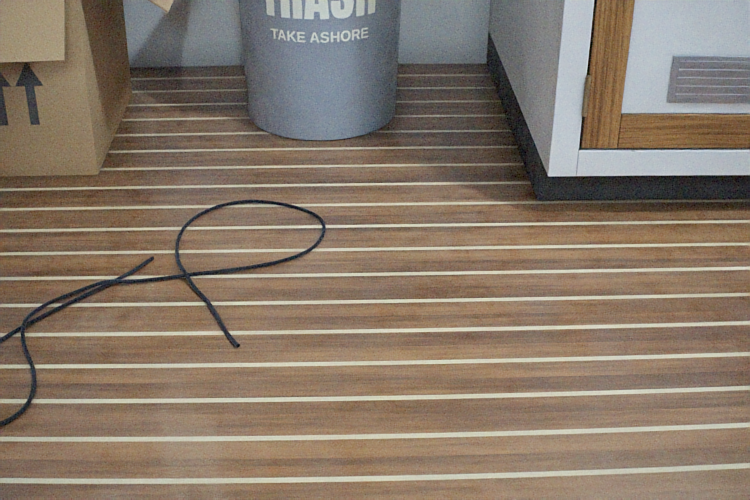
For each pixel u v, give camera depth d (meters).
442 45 1.769
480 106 1.623
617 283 1.186
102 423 0.971
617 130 1.255
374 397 1.009
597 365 1.053
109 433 0.959
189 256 1.233
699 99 1.239
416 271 1.207
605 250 1.249
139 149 1.485
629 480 0.908
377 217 1.316
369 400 1.005
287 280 1.189
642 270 1.211
